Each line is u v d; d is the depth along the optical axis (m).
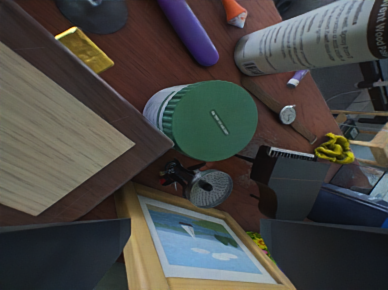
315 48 0.196
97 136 0.143
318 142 0.432
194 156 0.195
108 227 0.078
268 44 0.232
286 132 0.374
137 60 0.223
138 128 0.156
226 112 0.200
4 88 0.114
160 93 0.225
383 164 1.461
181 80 0.253
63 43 0.130
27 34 0.114
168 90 0.218
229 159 0.324
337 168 0.501
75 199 0.147
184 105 0.176
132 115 0.151
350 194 0.397
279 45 0.222
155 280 0.129
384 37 0.159
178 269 0.161
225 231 0.285
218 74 0.275
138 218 0.182
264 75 0.314
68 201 0.145
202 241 0.223
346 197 0.386
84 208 0.152
